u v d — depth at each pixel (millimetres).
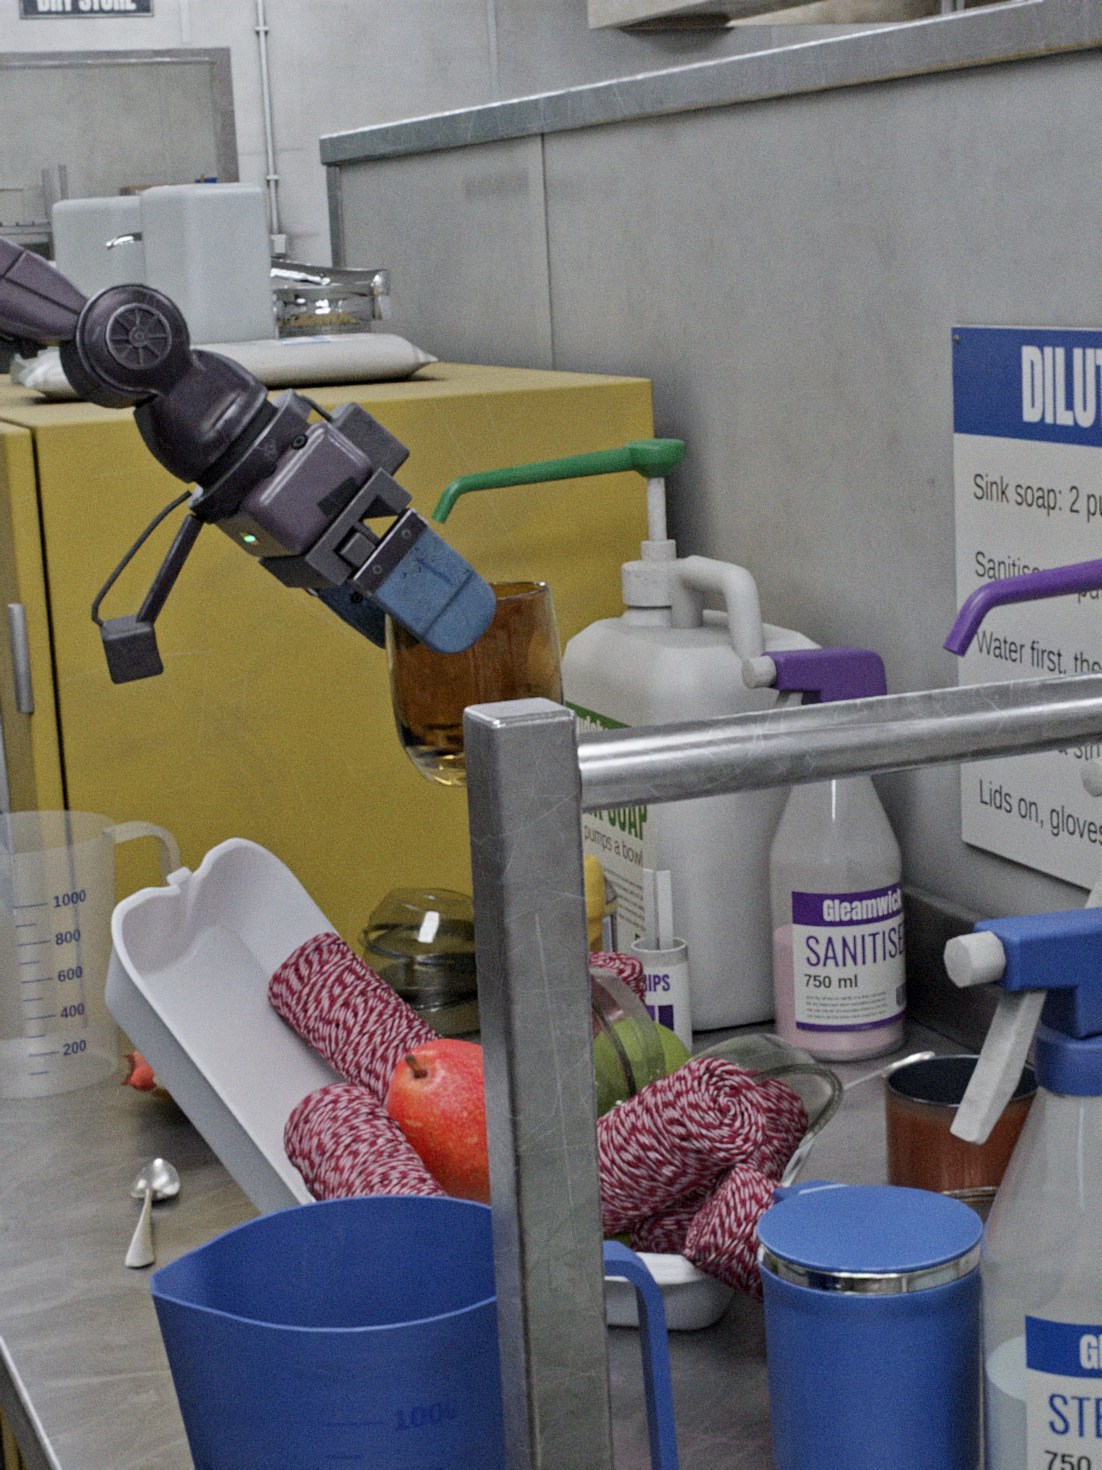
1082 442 1371
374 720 1791
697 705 1551
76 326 1114
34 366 1936
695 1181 1127
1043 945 896
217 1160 1418
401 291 2424
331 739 1782
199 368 1130
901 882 1532
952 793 1555
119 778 1734
